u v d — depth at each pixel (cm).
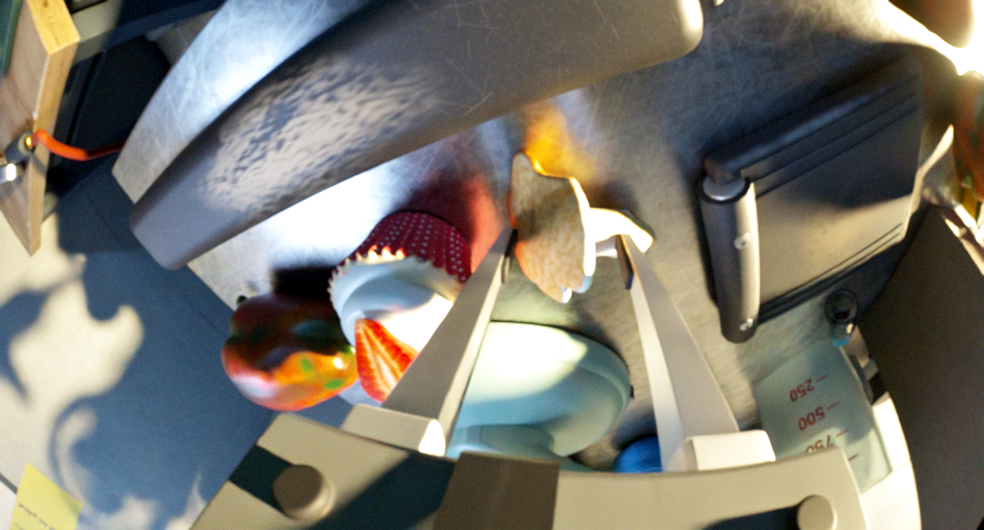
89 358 45.5
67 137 38.8
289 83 10.3
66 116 32.2
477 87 9.8
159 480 48.1
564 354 20.2
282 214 18.1
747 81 11.1
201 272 22.6
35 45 12.4
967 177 5.9
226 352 17.6
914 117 7.6
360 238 18.5
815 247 13.3
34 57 13.0
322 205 17.4
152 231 15.5
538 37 8.7
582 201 11.1
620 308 19.8
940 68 5.8
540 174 13.1
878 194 10.7
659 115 12.8
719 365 23.2
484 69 9.5
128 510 36.9
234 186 12.9
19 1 8.7
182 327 71.1
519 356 20.1
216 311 82.0
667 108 12.5
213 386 72.9
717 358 22.6
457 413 7.1
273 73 10.5
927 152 9.2
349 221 17.9
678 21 7.8
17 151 16.2
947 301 8.4
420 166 15.5
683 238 16.3
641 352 22.4
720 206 12.2
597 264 17.9
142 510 40.0
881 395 17.7
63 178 44.3
